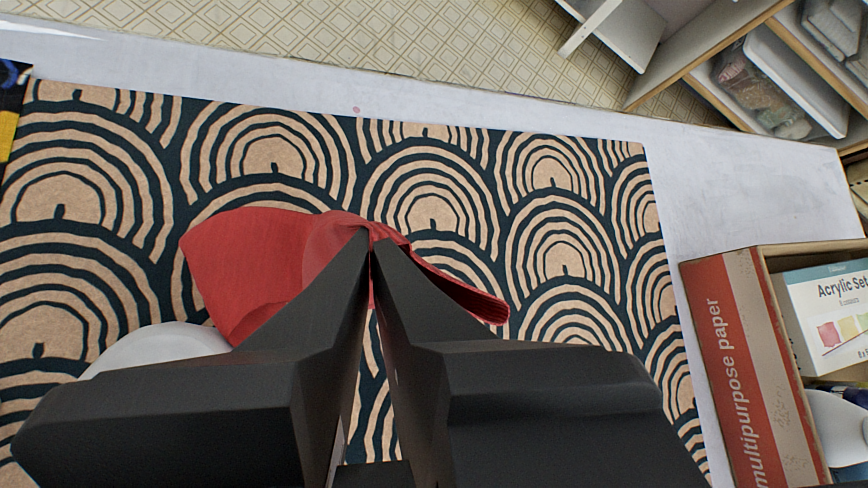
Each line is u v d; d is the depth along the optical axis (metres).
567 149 0.430
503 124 0.414
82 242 0.267
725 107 1.351
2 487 0.227
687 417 0.396
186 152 0.302
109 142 0.287
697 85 1.334
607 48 1.639
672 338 0.414
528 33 1.510
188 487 0.052
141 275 0.274
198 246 0.282
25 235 0.258
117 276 0.269
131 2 1.054
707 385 0.419
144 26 1.050
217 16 1.122
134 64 0.309
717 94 1.355
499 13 1.486
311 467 0.061
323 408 0.068
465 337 0.076
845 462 0.332
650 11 1.544
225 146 0.313
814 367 0.414
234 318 0.264
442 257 0.351
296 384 0.050
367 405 0.301
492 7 1.481
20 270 0.253
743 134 0.548
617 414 0.055
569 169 0.424
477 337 0.076
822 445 0.339
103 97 0.293
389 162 0.356
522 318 0.362
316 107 0.350
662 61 1.516
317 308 0.082
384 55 1.274
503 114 0.417
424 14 1.368
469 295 0.163
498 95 0.421
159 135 0.299
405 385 0.082
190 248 0.280
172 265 0.281
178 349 0.212
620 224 0.429
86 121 0.285
